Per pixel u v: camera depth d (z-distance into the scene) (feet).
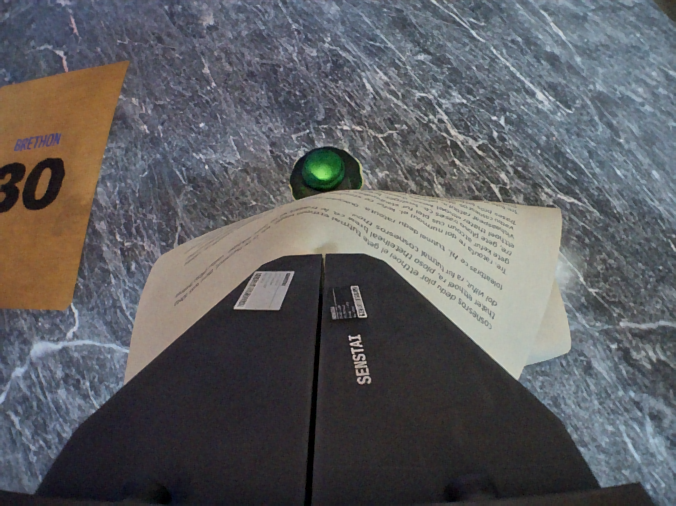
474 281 0.453
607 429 0.634
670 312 0.683
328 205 0.434
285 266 0.314
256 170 0.860
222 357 0.212
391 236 0.434
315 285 0.283
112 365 0.752
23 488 0.685
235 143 0.889
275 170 0.856
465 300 0.435
